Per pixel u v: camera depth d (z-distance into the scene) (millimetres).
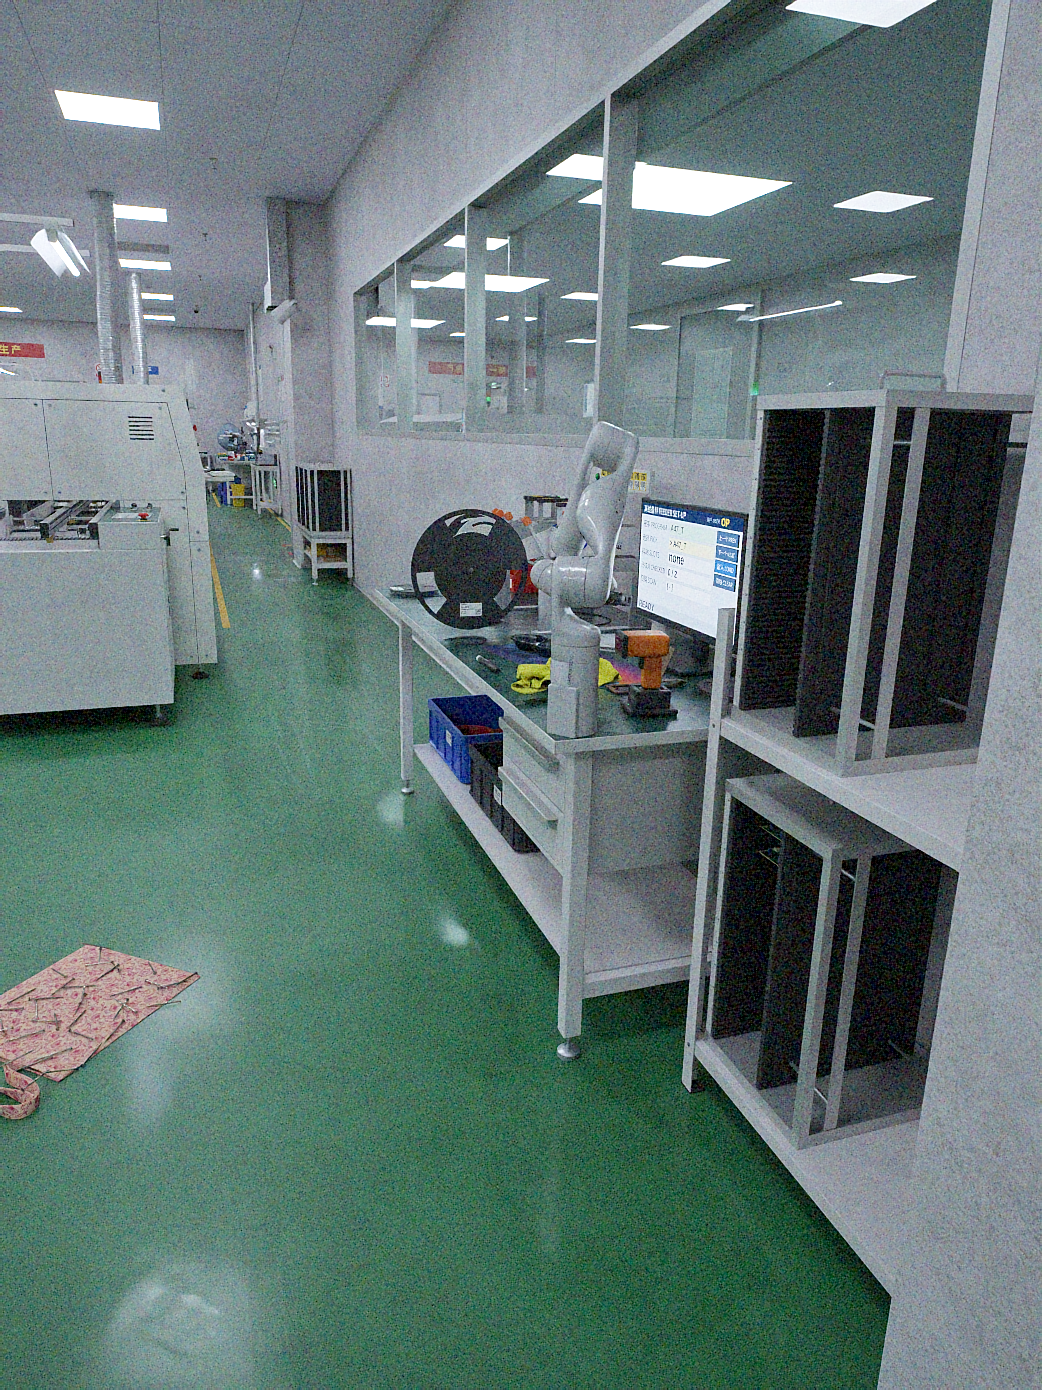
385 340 8715
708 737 1769
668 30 2584
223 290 13808
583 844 1908
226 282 13033
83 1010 2159
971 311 1669
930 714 1627
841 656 1538
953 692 1635
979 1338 1068
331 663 5445
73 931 2515
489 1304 1465
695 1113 1887
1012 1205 1009
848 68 2270
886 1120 1682
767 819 1782
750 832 1775
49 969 2327
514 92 3733
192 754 3888
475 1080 1970
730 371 5738
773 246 4398
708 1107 1905
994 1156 1028
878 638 1553
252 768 3743
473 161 4287
